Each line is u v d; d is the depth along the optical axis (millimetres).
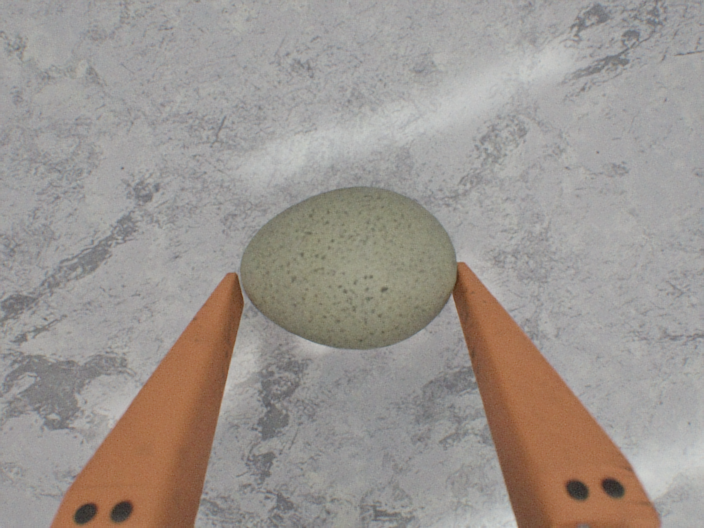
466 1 206
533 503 105
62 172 209
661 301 203
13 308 208
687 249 203
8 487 208
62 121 209
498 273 205
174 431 117
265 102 207
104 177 208
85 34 209
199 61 208
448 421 204
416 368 205
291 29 208
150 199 208
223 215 207
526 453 110
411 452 205
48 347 208
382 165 206
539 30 206
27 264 208
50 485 207
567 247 204
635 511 97
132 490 104
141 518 99
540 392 123
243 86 208
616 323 204
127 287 208
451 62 206
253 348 206
